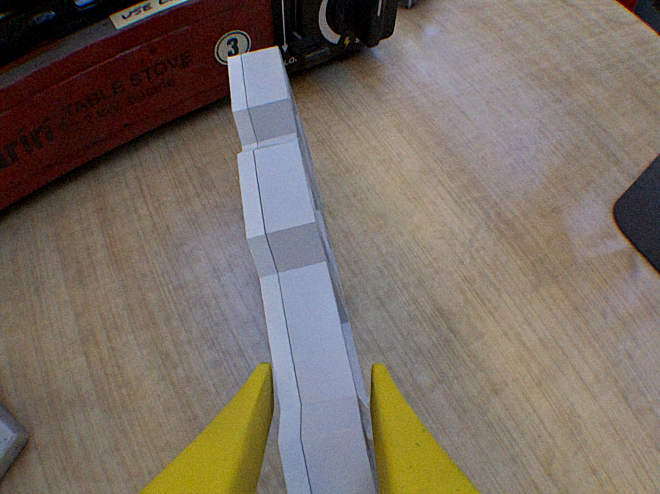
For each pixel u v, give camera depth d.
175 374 0.205
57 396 0.194
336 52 0.298
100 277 0.227
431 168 0.271
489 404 0.203
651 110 0.318
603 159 0.284
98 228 0.242
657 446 0.189
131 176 0.260
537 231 0.252
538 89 0.315
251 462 0.087
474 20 0.356
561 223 0.256
